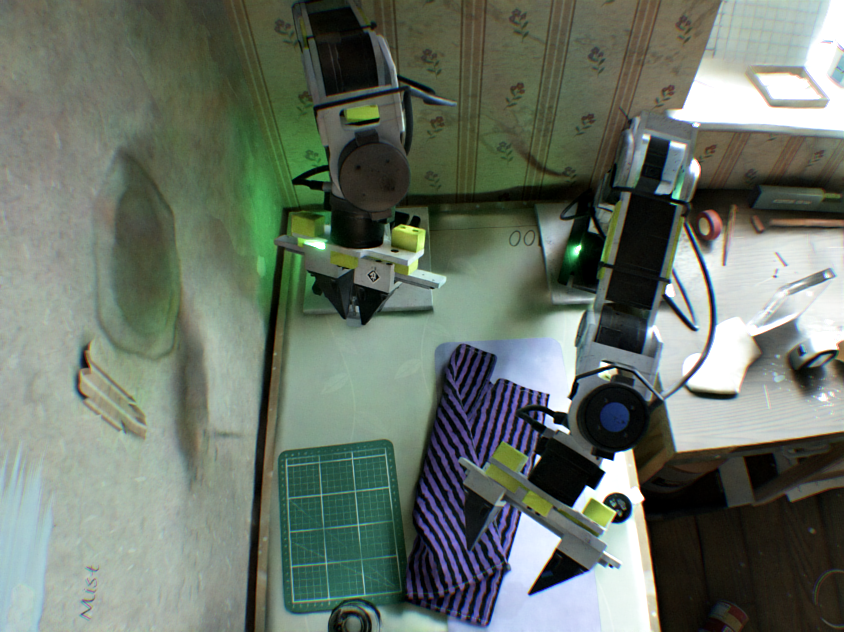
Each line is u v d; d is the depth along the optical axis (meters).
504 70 0.878
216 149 0.744
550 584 0.545
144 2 0.513
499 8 0.782
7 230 0.327
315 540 0.783
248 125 0.897
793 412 0.849
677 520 1.519
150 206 0.547
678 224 0.569
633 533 0.770
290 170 1.053
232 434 0.766
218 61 0.747
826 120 0.930
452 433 0.822
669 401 0.873
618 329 0.577
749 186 1.107
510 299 0.983
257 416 0.892
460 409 0.841
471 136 0.998
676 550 1.475
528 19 0.798
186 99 0.637
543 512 0.548
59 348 0.385
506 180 1.095
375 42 0.507
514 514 0.788
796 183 1.094
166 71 0.577
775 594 1.379
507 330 0.952
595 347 0.548
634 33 0.813
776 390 0.871
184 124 0.633
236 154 0.833
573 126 0.979
